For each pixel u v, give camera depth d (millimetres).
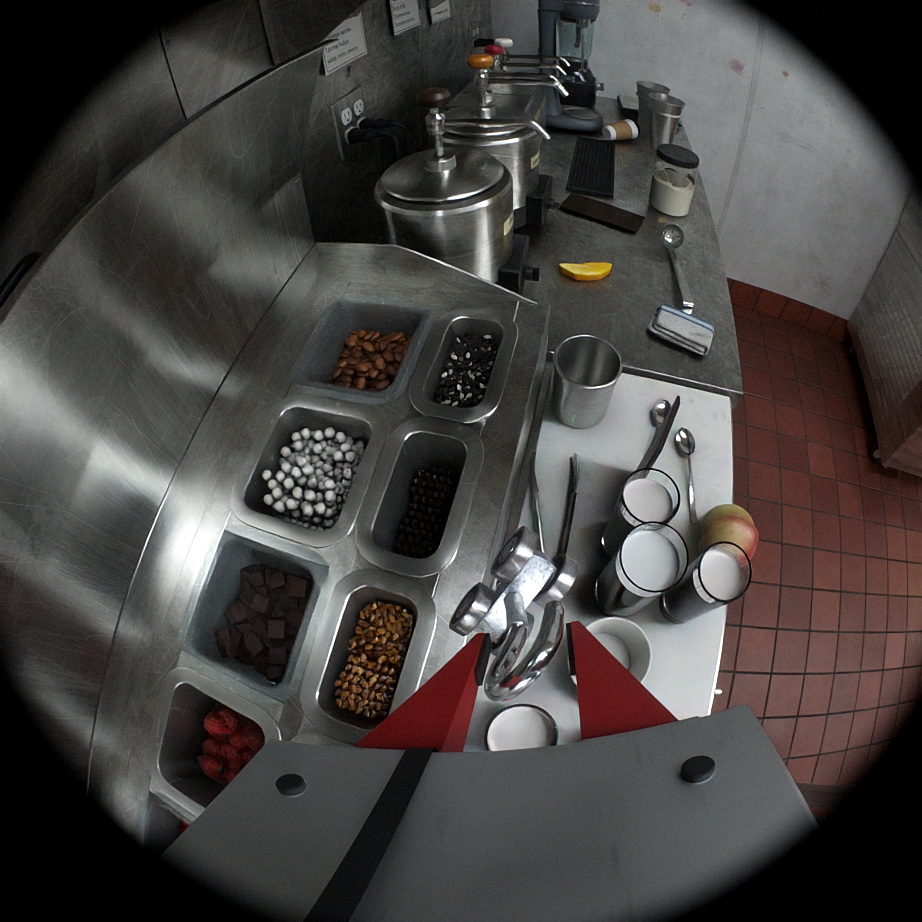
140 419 367
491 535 470
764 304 1926
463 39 999
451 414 540
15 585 205
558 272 810
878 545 1342
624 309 757
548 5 814
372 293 658
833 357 1829
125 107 255
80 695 281
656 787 56
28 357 185
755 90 1078
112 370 303
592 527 577
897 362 1298
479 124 529
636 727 95
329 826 57
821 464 1554
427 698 132
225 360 491
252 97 296
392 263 624
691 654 483
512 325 604
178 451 440
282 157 434
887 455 1345
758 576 1372
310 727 378
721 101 1191
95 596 321
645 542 433
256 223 462
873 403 1498
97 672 314
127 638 367
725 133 1305
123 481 356
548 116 1138
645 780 59
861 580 1288
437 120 528
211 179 321
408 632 444
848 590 1280
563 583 229
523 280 750
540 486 609
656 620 510
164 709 374
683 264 818
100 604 328
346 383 610
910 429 1187
